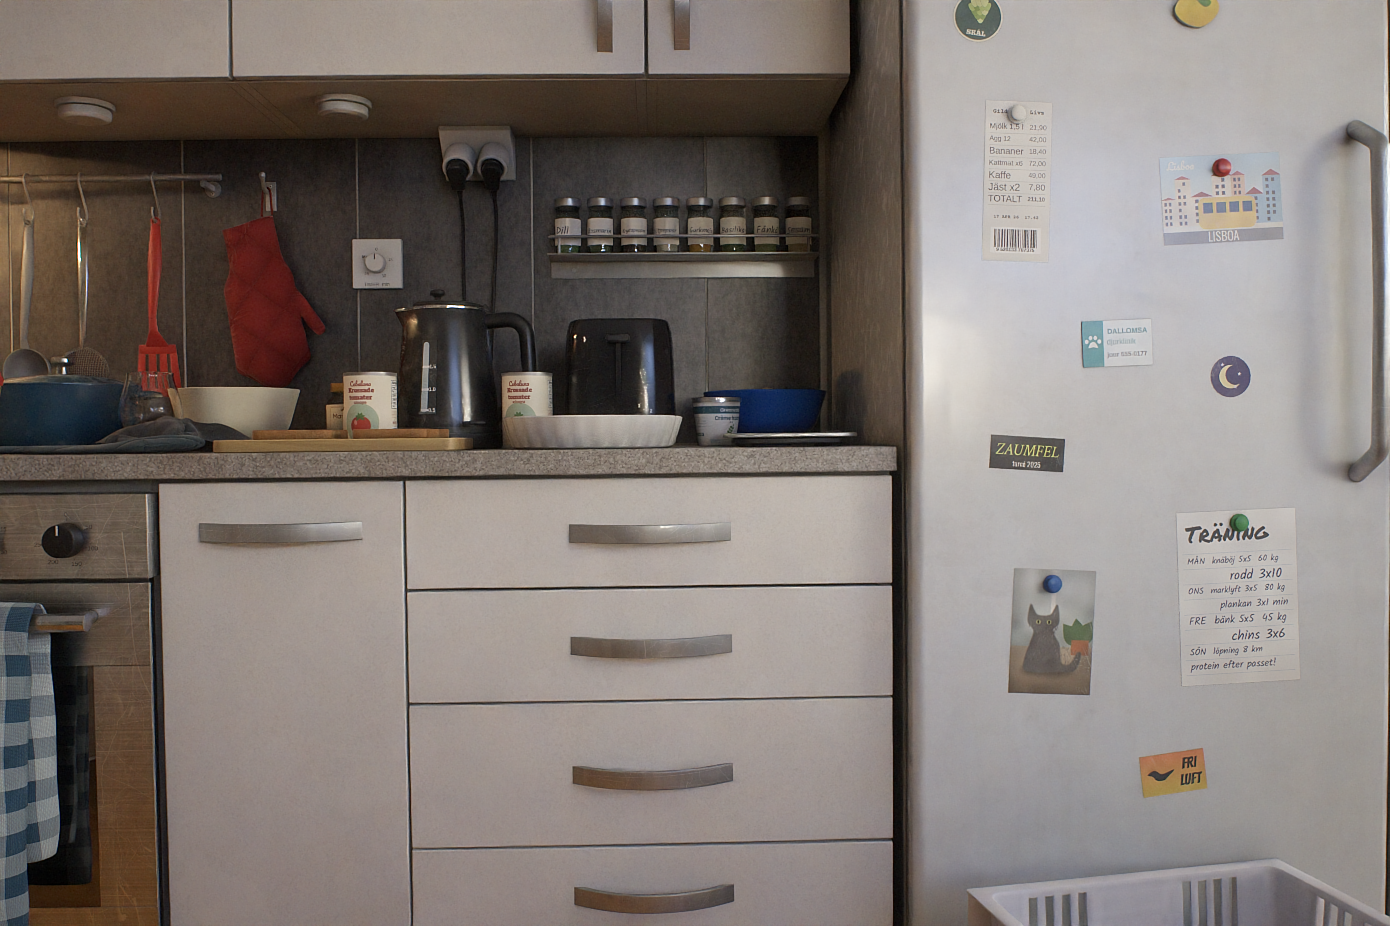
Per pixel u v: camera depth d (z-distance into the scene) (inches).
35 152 76.07
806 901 54.90
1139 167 52.72
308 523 52.79
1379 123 53.01
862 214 64.66
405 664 54.19
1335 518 53.34
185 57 63.28
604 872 54.58
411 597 54.04
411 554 54.00
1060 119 52.57
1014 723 53.10
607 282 77.36
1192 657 53.26
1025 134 52.52
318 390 76.95
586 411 64.53
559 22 63.85
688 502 54.33
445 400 64.52
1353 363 53.21
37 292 76.26
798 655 54.64
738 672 54.57
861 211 64.96
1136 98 52.65
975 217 52.55
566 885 54.54
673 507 54.31
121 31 63.14
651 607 54.38
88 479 52.58
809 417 69.40
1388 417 50.96
